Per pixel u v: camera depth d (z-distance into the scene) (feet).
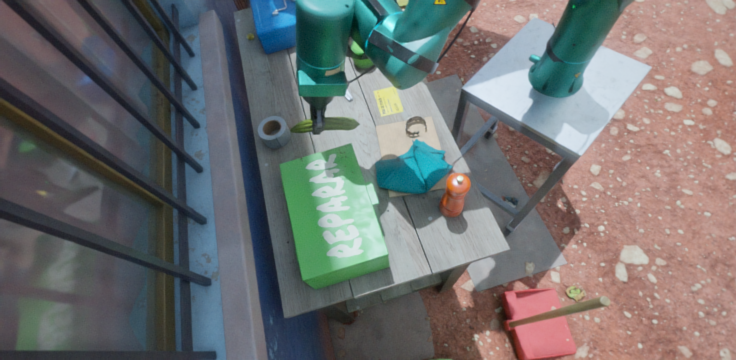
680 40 6.505
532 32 3.814
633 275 4.753
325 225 2.506
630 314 4.527
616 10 2.585
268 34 3.758
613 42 6.668
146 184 1.671
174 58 2.475
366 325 4.825
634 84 3.350
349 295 2.644
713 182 5.203
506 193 5.481
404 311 4.853
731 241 4.797
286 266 2.805
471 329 4.668
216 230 2.158
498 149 5.860
